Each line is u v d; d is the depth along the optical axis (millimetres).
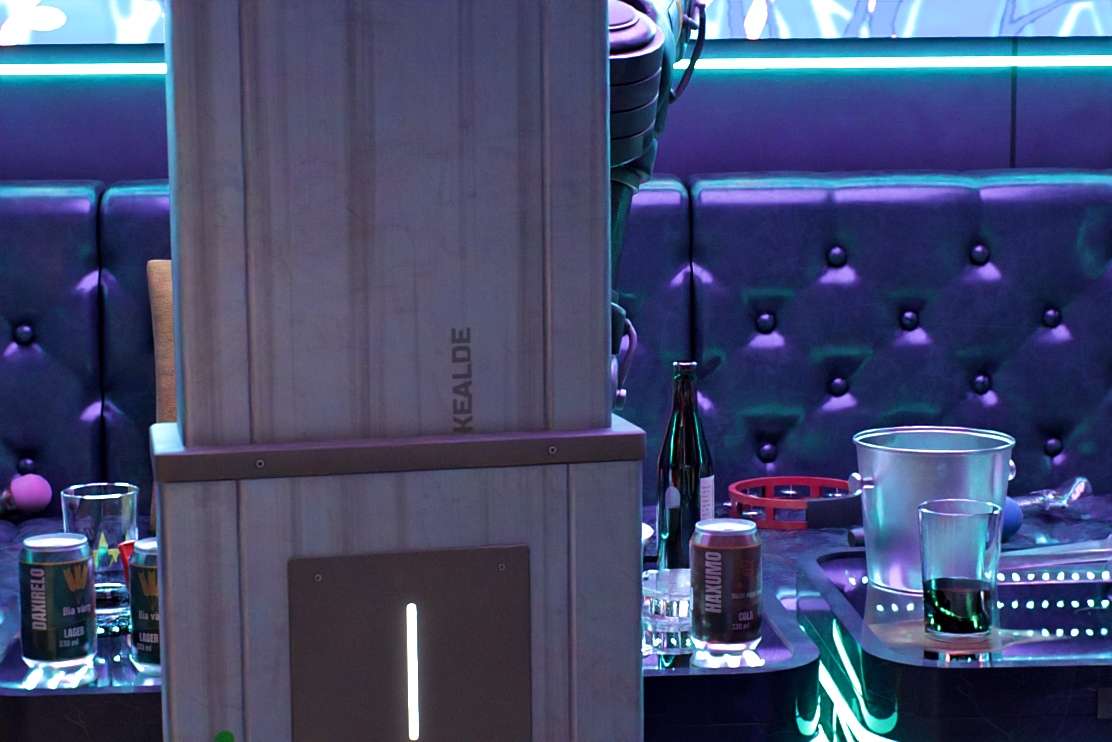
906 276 3035
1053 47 3170
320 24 1007
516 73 1032
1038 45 3168
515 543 1045
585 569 1056
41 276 2959
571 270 1051
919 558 1976
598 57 1041
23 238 2956
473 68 1027
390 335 1033
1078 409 3056
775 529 2770
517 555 1044
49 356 2967
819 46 3148
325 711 1030
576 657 1060
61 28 3068
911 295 3041
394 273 1029
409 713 1040
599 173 1048
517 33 1030
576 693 1062
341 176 1018
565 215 1047
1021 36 3165
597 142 1046
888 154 3174
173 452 999
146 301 2972
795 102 3156
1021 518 2674
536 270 1046
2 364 2963
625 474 1055
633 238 3009
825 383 3046
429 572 1034
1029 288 3049
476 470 1036
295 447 1013
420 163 1026
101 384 2998
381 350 1032
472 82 1028
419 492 1030
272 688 1024
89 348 2967
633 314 3025
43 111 3089
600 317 1057
